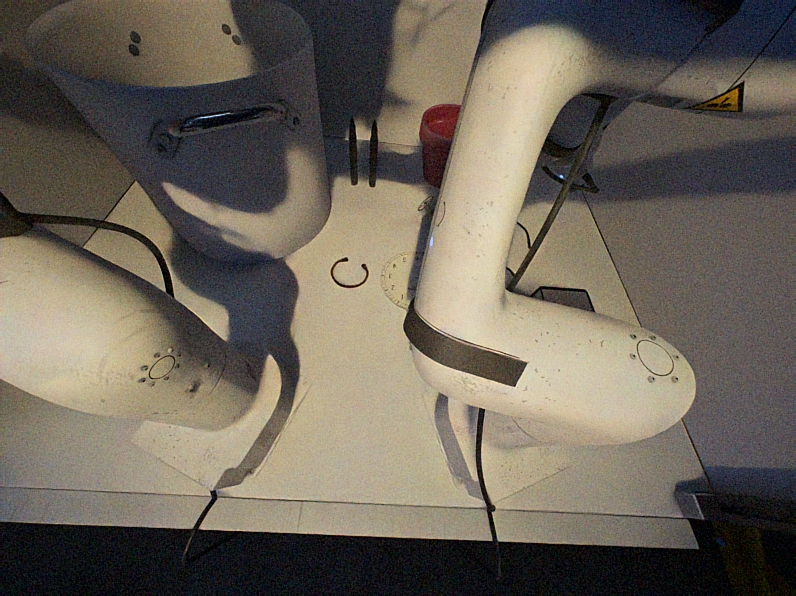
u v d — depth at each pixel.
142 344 0.153
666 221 0.476
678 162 0.465
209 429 0.281
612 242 0.584
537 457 0.313
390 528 0.331
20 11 0.375
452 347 0.151
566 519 0.352
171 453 0.284
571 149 0.297
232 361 0.253
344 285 0.481
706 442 0.393
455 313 0.148
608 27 0.119
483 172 0.130
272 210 0.416
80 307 0.141
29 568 0.776
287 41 0.423
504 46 0.122
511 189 0.131
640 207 0.527
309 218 0.485
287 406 0.357
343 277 0.497
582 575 0.879
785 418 0.321
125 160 0.339
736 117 0.152
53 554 0.794
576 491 0.365
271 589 0.800
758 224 0.359
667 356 0.157
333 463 0.356
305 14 0.512
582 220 0.633
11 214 0.157
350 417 0.385
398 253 0.535
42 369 0.134
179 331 0.175
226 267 0.485
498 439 0.284
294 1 0.498
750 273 0.363
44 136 0.413
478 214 0.134
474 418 0.309
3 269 0.146
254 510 0.328
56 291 0.143
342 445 0.367
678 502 0.368
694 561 0.923
